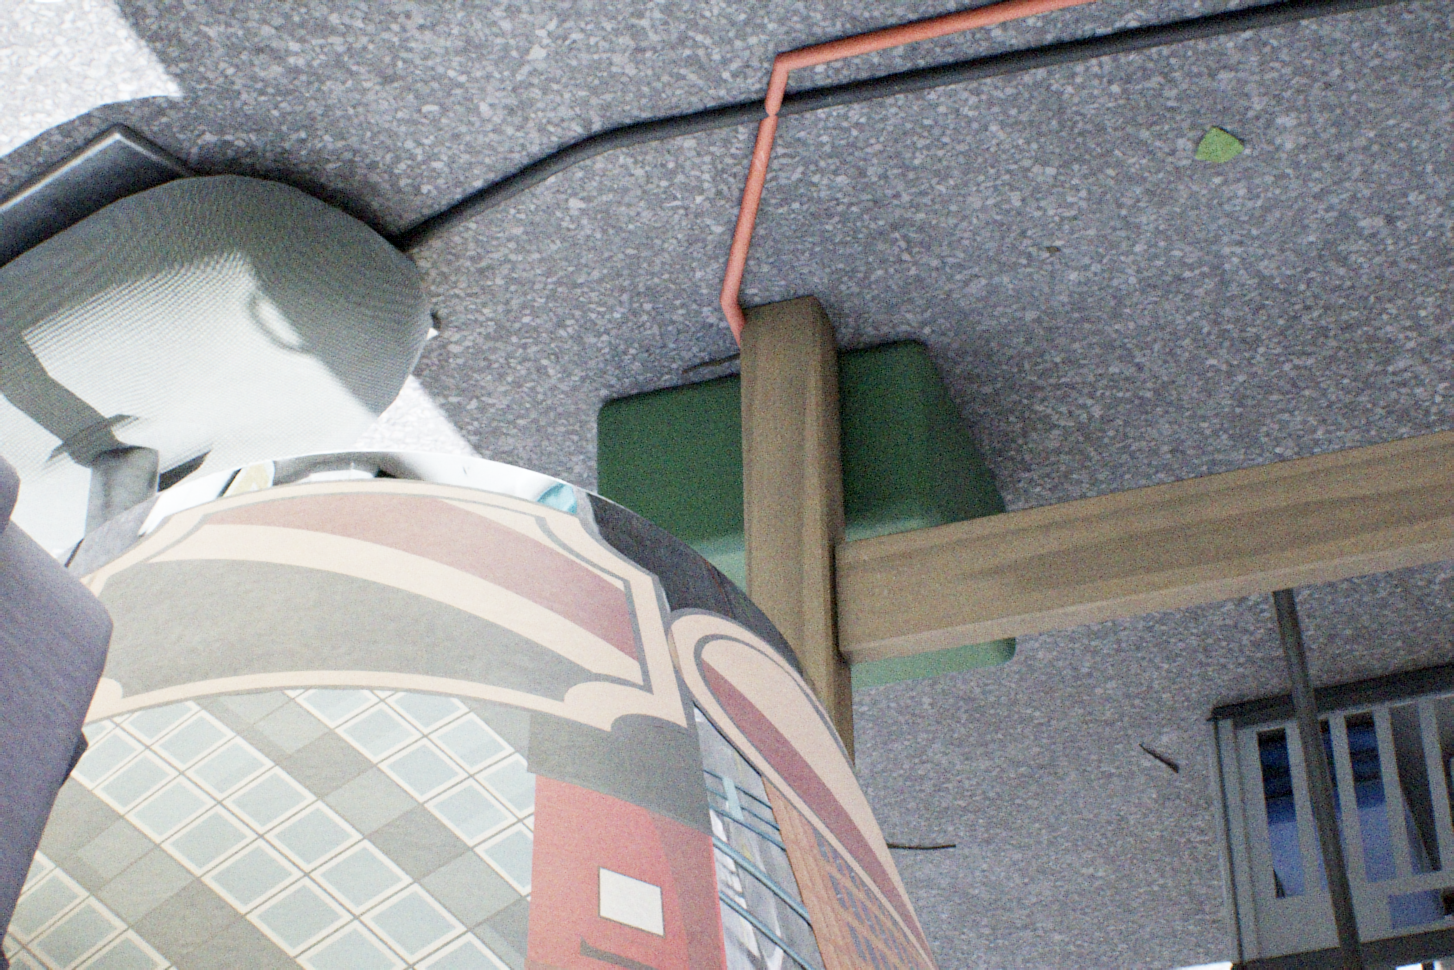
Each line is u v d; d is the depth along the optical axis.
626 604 0.084
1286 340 1.714
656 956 0.063
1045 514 1.545
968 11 1.434
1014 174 1.563
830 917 0.071
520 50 1.462
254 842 0.064
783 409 1.626
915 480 1.646
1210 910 2.531
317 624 0.077
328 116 1.507
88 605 0.054
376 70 1.474
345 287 1.518
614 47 1.461
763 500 1.599
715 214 1.592
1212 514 1.509
